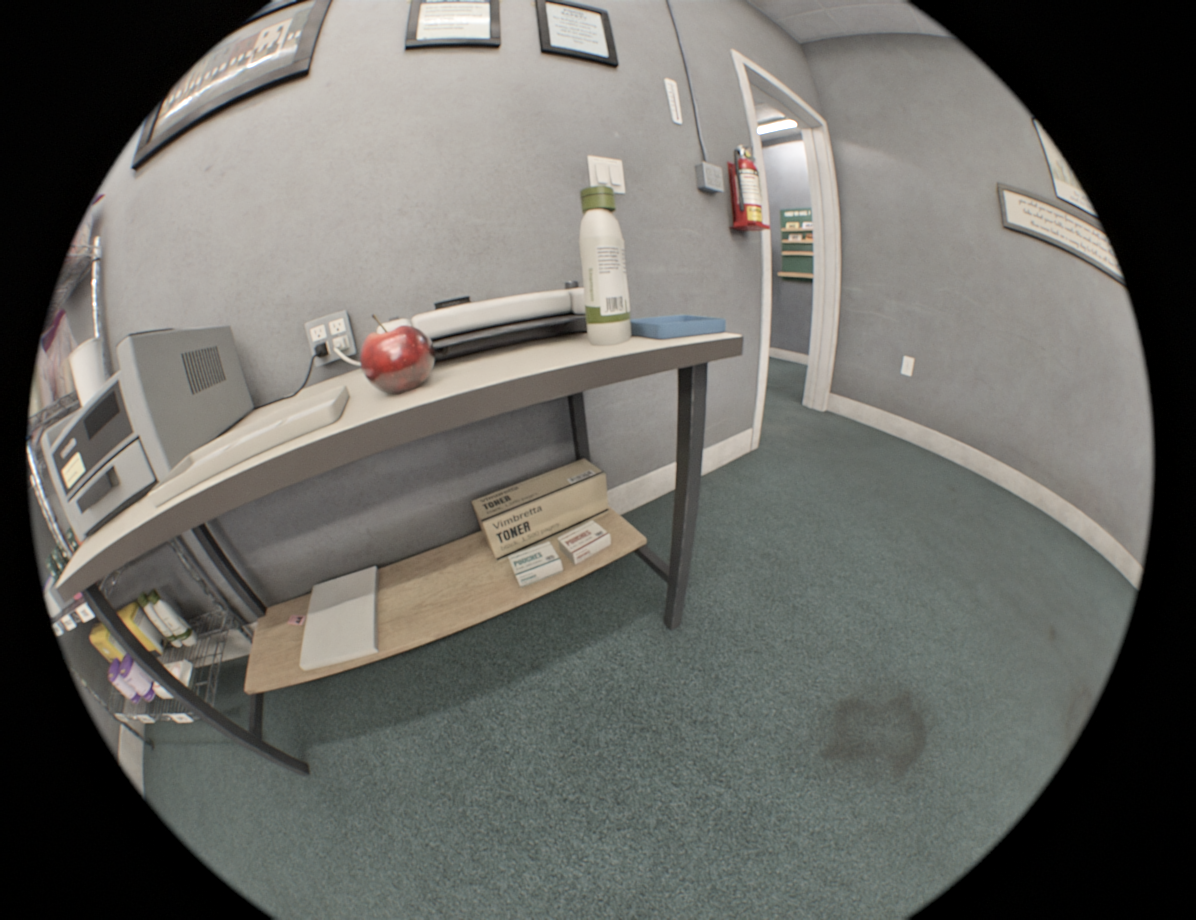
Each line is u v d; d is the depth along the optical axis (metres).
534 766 0.499
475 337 0.379
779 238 2.789
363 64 0.251
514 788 0.450
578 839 0.347
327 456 0.224
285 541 0.653
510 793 0.439
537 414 0.929
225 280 0.361
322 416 0.234
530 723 0.593
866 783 0.297
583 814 0.398
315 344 0.527
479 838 0.335
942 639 0.504
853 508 1.088
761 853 0.252
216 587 0.535
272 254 0.411
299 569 0.697
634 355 0.345
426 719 0.583
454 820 0.365
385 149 0.435
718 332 0.437
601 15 0.373
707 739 0.518
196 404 0.262
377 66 0.276
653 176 0.779
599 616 0.860
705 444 1.384
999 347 0.776
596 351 0.362
